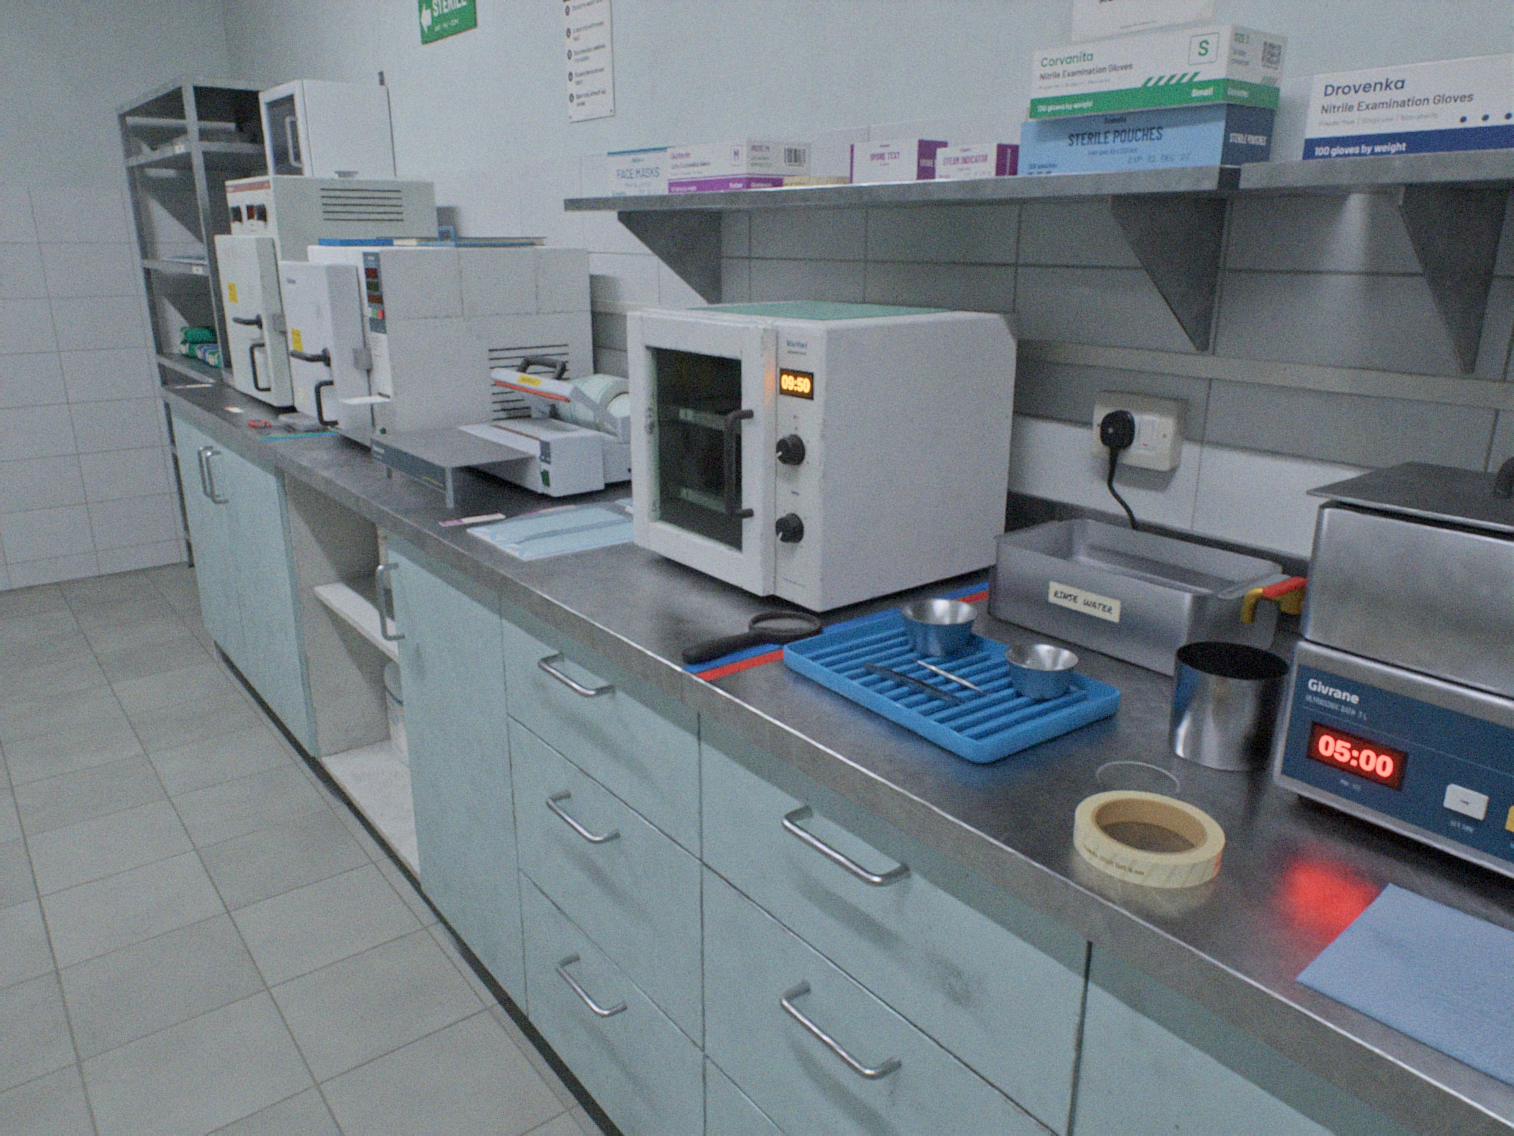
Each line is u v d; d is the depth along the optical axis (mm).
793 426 1258
